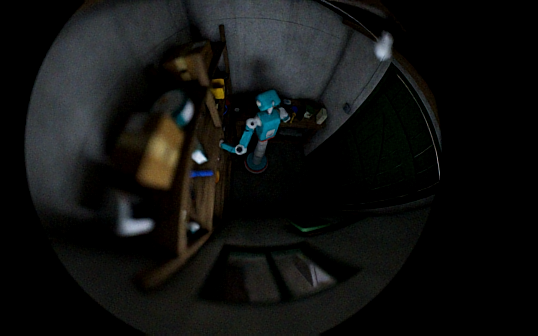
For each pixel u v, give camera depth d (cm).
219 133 86.0
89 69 13.0
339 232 41.6
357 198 67.0
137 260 17.6
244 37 82.2
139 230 22.9
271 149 208.6
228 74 117.6
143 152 25.2
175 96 41.7
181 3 41.3
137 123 29.6
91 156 20.5
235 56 103.3
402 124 21.9
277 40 80.1
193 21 64.7
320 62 88.6
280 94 146.9
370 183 54.5
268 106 74.4
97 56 13.8
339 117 99.8
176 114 37.9
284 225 90.0
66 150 10.3
